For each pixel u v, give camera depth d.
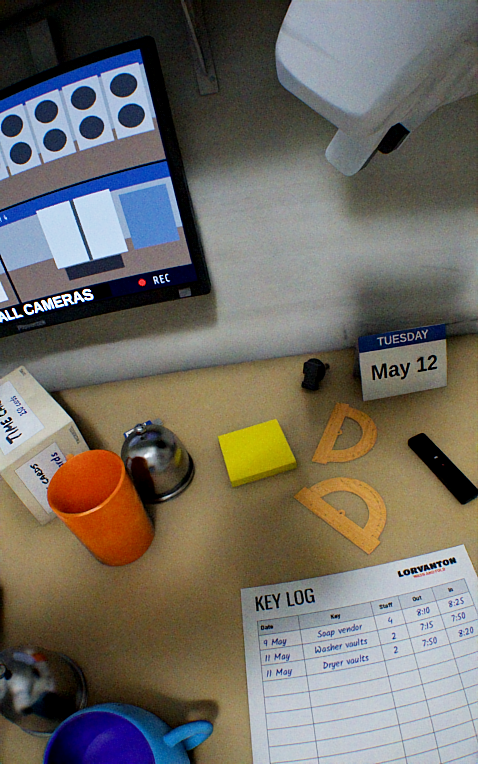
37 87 0.326
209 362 0.647
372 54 0.078
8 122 0.347
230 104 0.410
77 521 0.343
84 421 0.597
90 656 0.328
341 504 0.415
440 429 0.464
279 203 0.488
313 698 0.276
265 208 0.493
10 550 0.433
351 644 0.304
